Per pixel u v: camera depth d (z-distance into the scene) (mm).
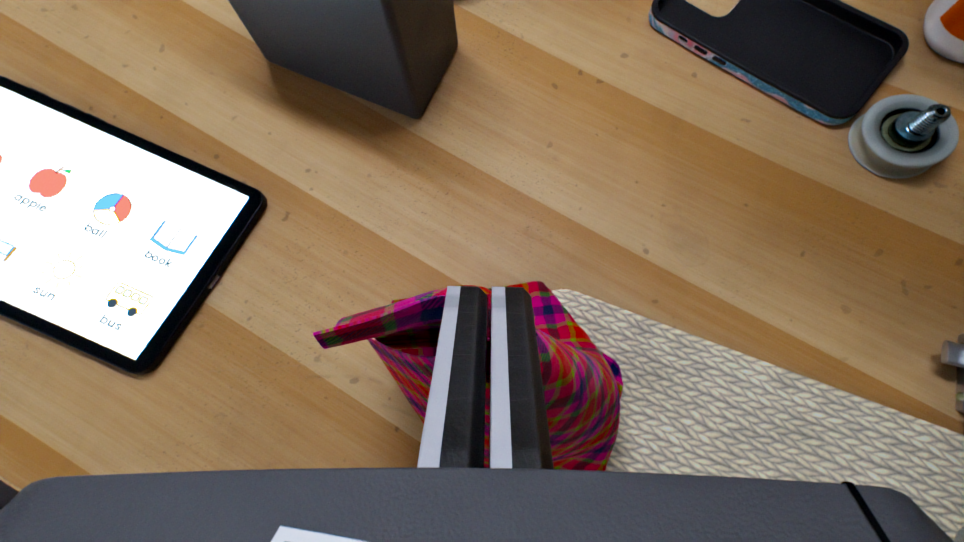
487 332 112
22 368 338
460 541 54
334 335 120
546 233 355
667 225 355
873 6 398
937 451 308
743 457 308
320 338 119
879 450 308
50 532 56
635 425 314
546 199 363
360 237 358
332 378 331
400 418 323
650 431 313
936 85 378
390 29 300
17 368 338
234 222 354
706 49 382
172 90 393
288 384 331
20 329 345
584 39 399
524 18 406
